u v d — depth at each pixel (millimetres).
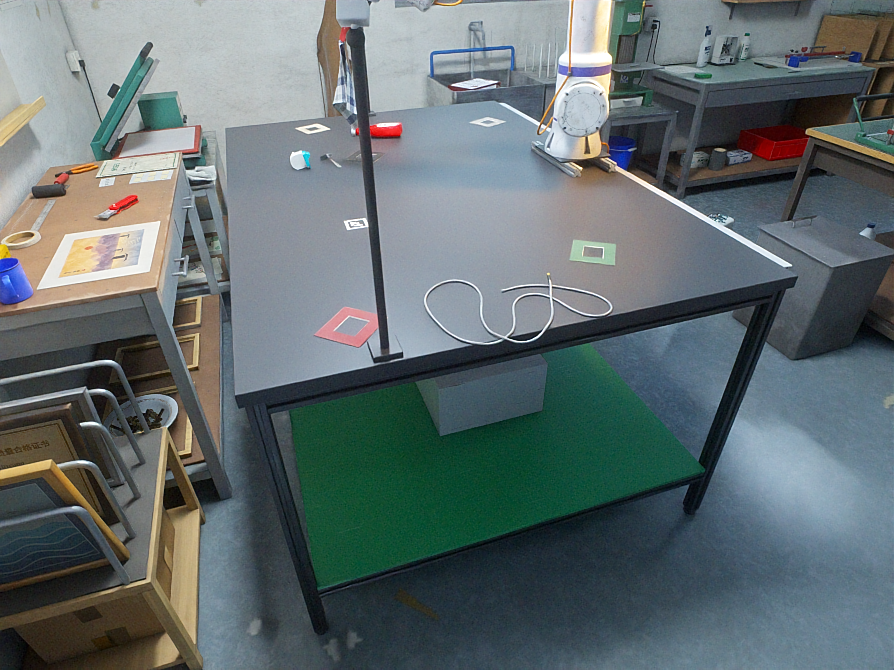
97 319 1495
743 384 1535
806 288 2369
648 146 4464
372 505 1639
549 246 1471
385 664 1494
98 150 2645
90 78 3079
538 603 1624
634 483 1686
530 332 1155
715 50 4048
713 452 1678
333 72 3328
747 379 1519
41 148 2262
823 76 3853
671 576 1683
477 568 1719
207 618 1603
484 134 2314
